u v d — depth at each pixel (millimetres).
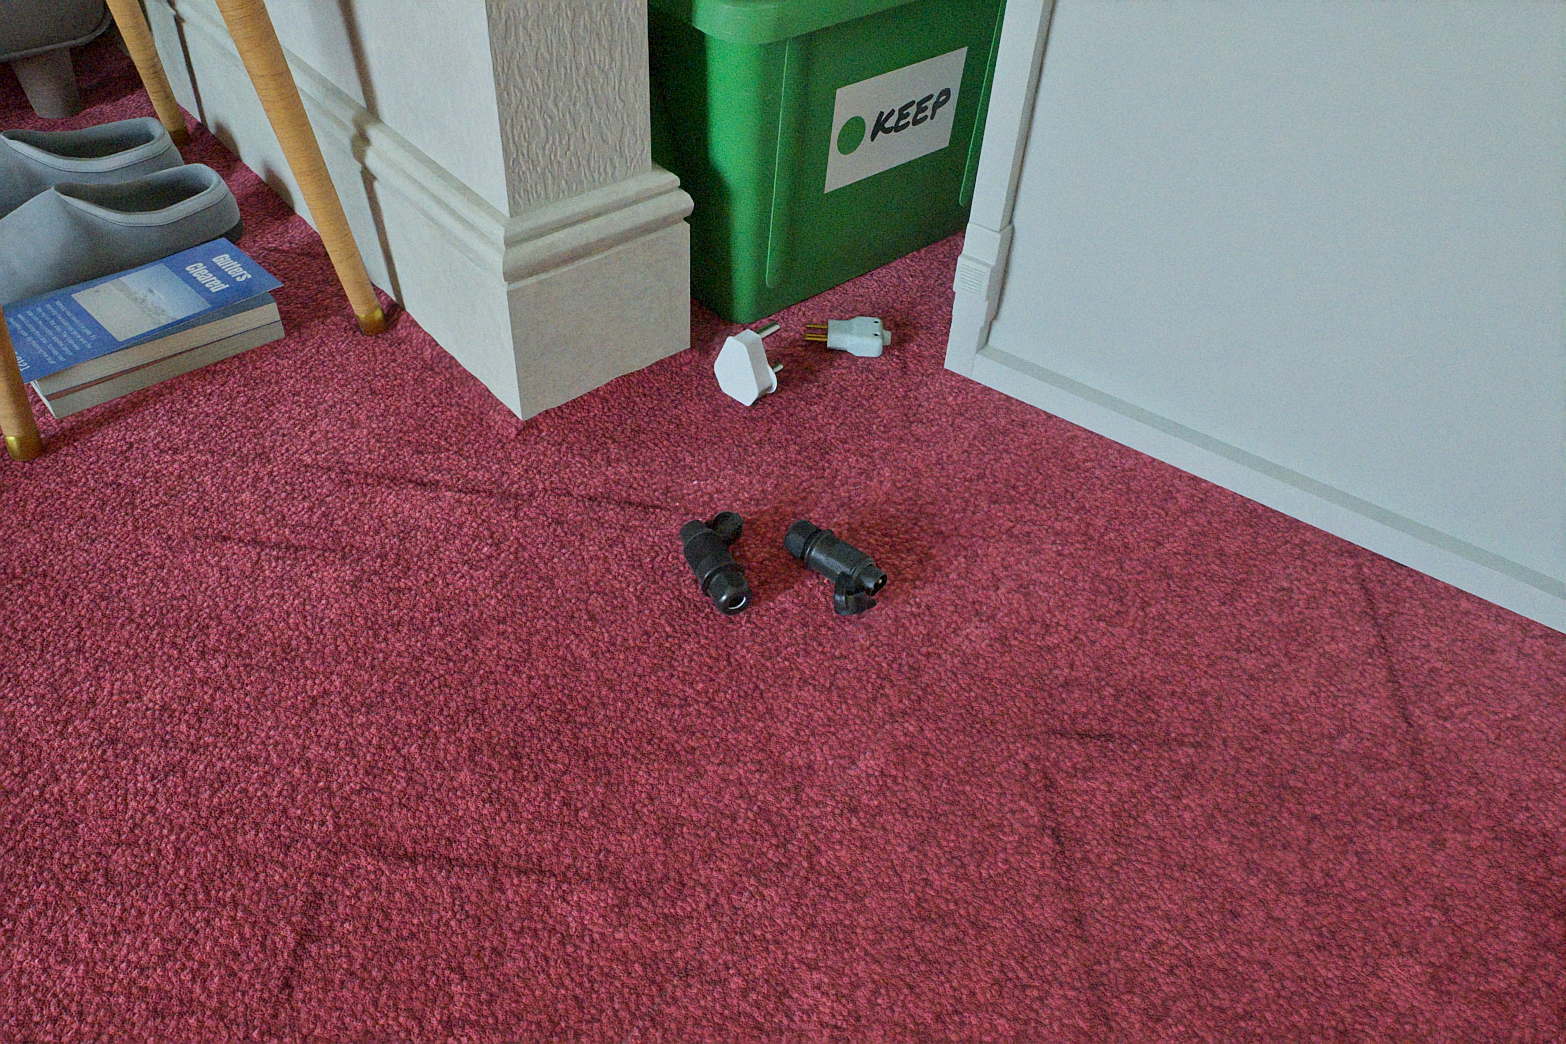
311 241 1092
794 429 932
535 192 832
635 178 881
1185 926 640
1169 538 863
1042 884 654
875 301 1071
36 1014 575
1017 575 828
